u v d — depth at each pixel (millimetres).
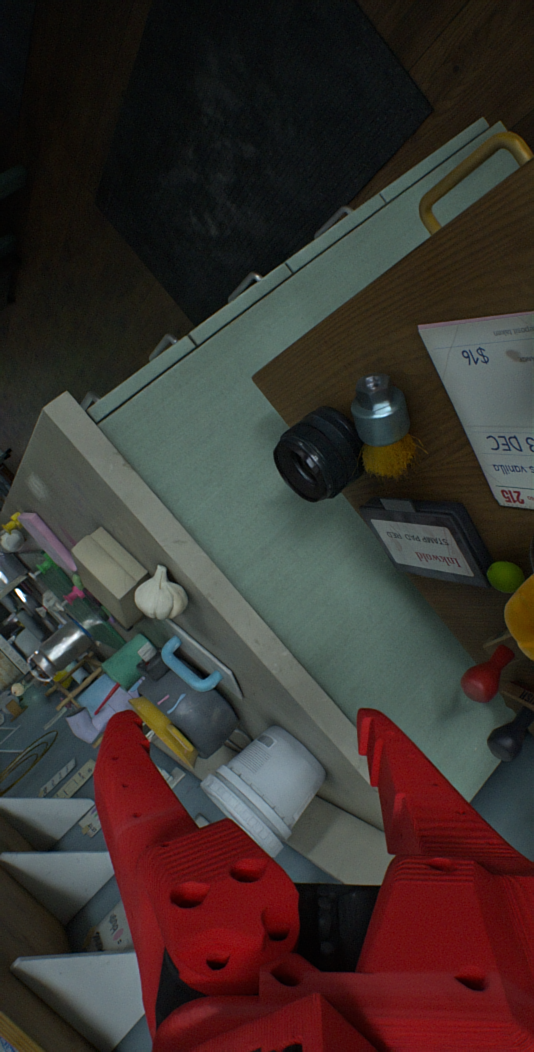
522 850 811
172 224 1993
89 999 983
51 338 3368
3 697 3711
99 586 917
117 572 891
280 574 826
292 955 99
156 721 1088
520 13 1007
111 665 1253
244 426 825
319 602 842
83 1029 976
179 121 1678
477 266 385
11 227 2815
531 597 481
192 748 1062
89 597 1186
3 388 4704
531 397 418
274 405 646
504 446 464
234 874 115
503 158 1024
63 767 2321
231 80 1476
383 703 863
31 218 2628
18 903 1250
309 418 570
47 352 3551
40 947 1148
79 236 2454
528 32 1017
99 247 2405
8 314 3582
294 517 840
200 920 103
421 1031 91
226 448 814
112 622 1398
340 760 858
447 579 600
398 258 933
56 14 1730
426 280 417
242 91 1474
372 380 494
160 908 107
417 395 495
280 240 1716
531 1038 93
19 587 2441
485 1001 94
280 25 1299
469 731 909
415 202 953
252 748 964
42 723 3090
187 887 111
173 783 1610
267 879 111
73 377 3527
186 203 1882
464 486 528
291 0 1247
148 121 1758
